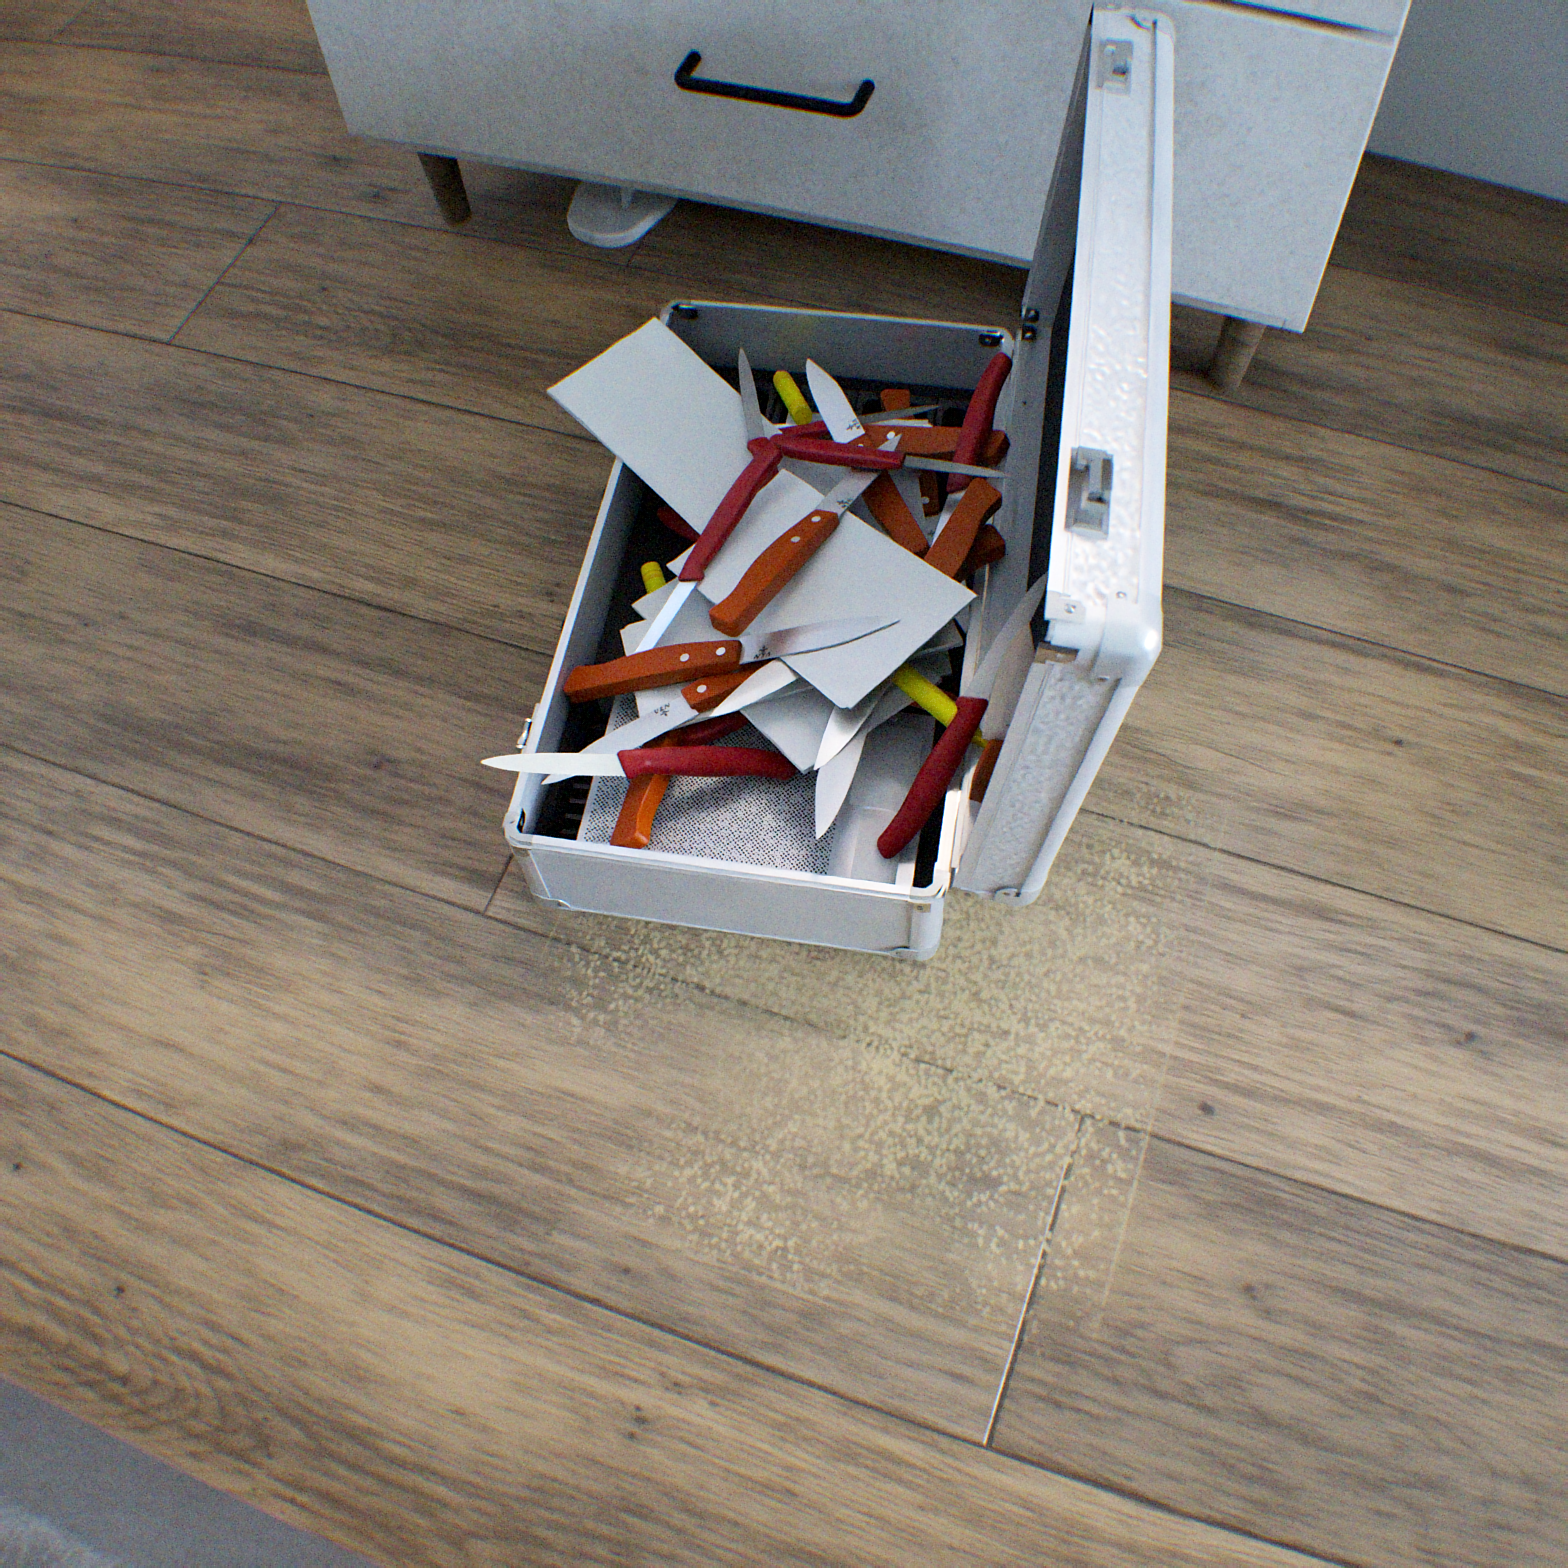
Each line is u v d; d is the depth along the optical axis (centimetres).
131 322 118.7
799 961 86.7
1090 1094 81.7
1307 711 93.8
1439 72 113.5
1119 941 86.4
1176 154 87.1
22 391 115.3
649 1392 74.7
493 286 118.0
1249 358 105.1
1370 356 109.8
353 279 119.5
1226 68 80.7
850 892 78.2
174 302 119.6
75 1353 76.5
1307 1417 72.3
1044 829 68.2
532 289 117.5
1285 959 85.2
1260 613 97.8
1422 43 111.9
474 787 93.8
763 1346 75.7
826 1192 79.7
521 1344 76.2
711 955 87.2
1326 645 96.3
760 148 98.5
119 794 94.8
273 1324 77.1
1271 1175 78.8
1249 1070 81.9
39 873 92.1
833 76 91.2
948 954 86.5
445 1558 70.8
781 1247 78.3
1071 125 82.8
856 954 86.8
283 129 131.4
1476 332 110.9
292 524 105.9
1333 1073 81.6
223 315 118.3
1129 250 65.0
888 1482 71.9
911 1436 73.0
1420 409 106.8
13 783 95.7
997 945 86.6
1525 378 108.2
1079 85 80.3
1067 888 88.3
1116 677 56.0
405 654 99.4
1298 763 91.9
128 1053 85.5
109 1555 42.9
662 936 87.9
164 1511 54.5
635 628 91.0
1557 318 111.5
